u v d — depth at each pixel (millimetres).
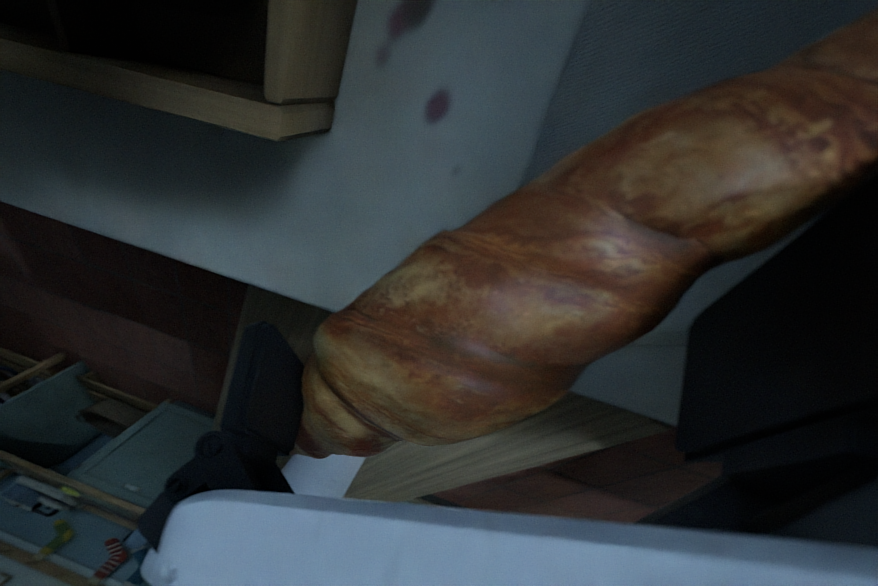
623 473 968
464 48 90
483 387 56
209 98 93
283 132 94
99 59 96
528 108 95
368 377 62
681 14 74
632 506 1085
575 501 1175
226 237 165
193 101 94
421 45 92
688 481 905
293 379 86
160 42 108
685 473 884
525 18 82
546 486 1161
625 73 83
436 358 55
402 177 119
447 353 54
